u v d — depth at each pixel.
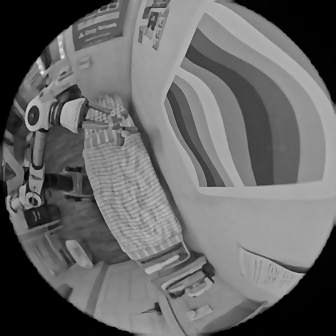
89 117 0.500
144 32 0.173
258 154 0.106
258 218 0.129
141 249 0.450
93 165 0.470
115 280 0.595
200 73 0.132
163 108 0.306
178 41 0.119
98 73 0.392
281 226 0.083
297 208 0.059
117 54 0.334
